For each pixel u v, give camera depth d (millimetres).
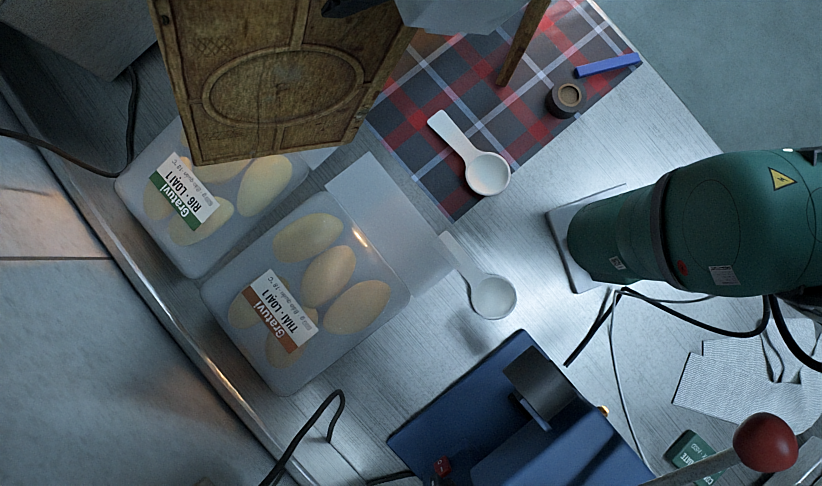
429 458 540
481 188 553
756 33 1423
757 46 1421
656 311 564
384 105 565
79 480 250
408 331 558
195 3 202
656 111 572
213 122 331
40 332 306
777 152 246
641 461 360
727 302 566
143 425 336
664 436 559
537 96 569
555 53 571
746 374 556
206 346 471
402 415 555
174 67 244
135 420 332
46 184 442
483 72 569
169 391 397
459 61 568
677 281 317
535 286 562
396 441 540
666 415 560
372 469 552
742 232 235
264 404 487
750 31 1423
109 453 286
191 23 216
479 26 185
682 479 285
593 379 560
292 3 225
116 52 514
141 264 470
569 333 561
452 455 516
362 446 553
